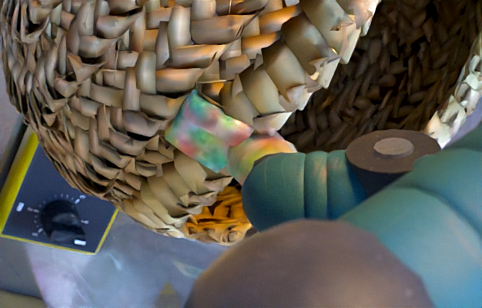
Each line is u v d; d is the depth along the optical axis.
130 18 0.208
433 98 0.283
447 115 0.230
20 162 0.437
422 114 0.285
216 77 0.205
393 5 0.339
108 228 0.487
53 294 0.522
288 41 0.190
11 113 0.439
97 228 0.481
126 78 0.218
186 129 0.209
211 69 0.204
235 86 0.201
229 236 0.278
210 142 0.208
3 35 0.306
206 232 0.281
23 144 0.438
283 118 0.202
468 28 0.285
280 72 0.193
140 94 0.215
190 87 0.206
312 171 0.104
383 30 0.341
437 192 0.055
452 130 0.232
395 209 0.054
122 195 0.259
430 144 0.104
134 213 0.256
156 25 0.208
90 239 0.483
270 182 0.105
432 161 0.060
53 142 0.271
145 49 0.211
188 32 0.202
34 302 0.506
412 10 0.325
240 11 0.193
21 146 0.440
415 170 0.060
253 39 0.197
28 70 0.262
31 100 0.260
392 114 0.310
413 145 0.105
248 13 0.195
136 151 0.224
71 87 0.232
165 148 0.223
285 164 0.106
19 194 0.442
